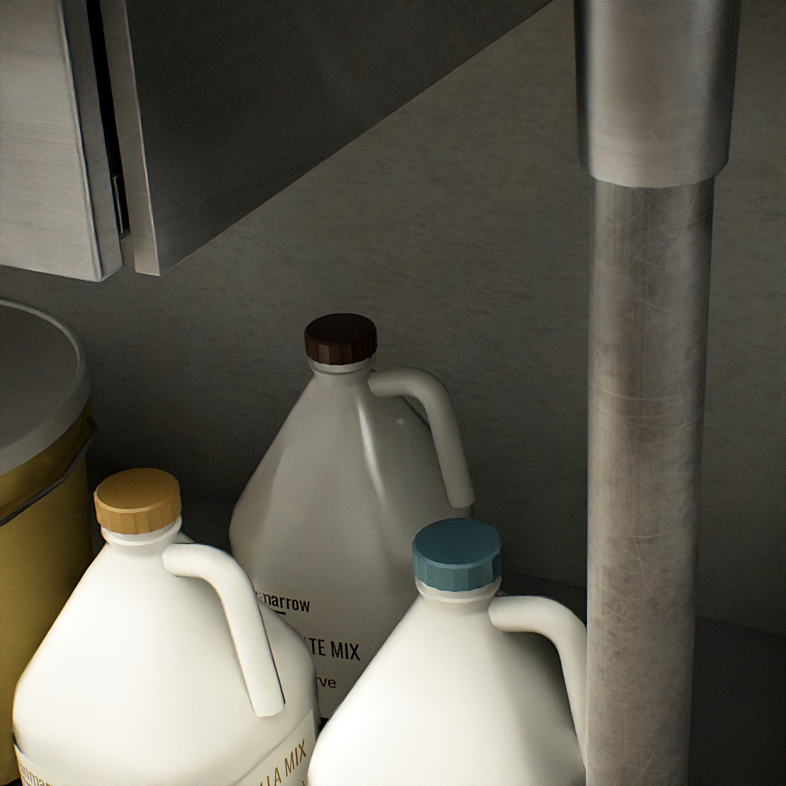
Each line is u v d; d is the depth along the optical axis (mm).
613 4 505
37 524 1058
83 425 1109
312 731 962
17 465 1013
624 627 619
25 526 1048
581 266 1212
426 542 835
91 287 1444
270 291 1355
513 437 1309
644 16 503
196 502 1437
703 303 564
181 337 1422
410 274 1284
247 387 1414
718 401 1210
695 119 520
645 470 585
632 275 550
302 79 732
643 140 523
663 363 564
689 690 646
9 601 1060
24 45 612
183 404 1457
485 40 900
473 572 819
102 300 1445
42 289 1472
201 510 1425
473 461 1338
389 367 1334
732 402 1205
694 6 501
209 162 677
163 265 660
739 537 1255
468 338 1286
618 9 505
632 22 504
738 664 1206
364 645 1070
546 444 1298
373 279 1302
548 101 1164
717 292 1171
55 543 1082
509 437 1311
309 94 740
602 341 570
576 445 1285
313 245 1314
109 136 650
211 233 688
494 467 1331
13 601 1062
